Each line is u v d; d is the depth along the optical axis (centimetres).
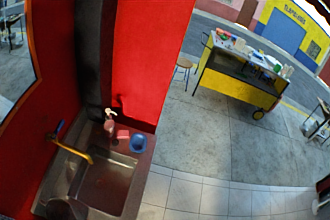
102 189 71.9
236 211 143.3
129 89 79.7
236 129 226.7
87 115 81.6
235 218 137.2
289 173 190.8
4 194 22.2
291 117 296.7
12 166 28.7
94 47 52.1
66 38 45.0
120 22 55.7
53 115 51.7
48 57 39.2
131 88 79.0
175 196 145.9
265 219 137.2
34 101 38.2
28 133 37.3
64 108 59.2
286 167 197.9
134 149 77.9
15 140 30.6
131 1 49.1
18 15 18.7
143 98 82.3
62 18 37.7
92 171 76.7
